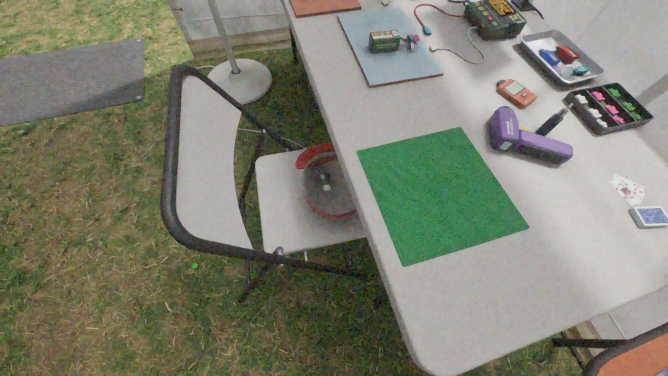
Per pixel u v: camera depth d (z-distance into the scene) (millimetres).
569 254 495
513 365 1044
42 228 1212
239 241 564
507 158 592
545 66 722
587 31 809
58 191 1299
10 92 1573
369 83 671
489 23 770
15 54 1729
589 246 504
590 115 636
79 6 1997
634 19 705
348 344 1052
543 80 719
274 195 843
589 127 646
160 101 1597
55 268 1135
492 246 495
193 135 597
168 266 1159
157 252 1185
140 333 1039
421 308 440
